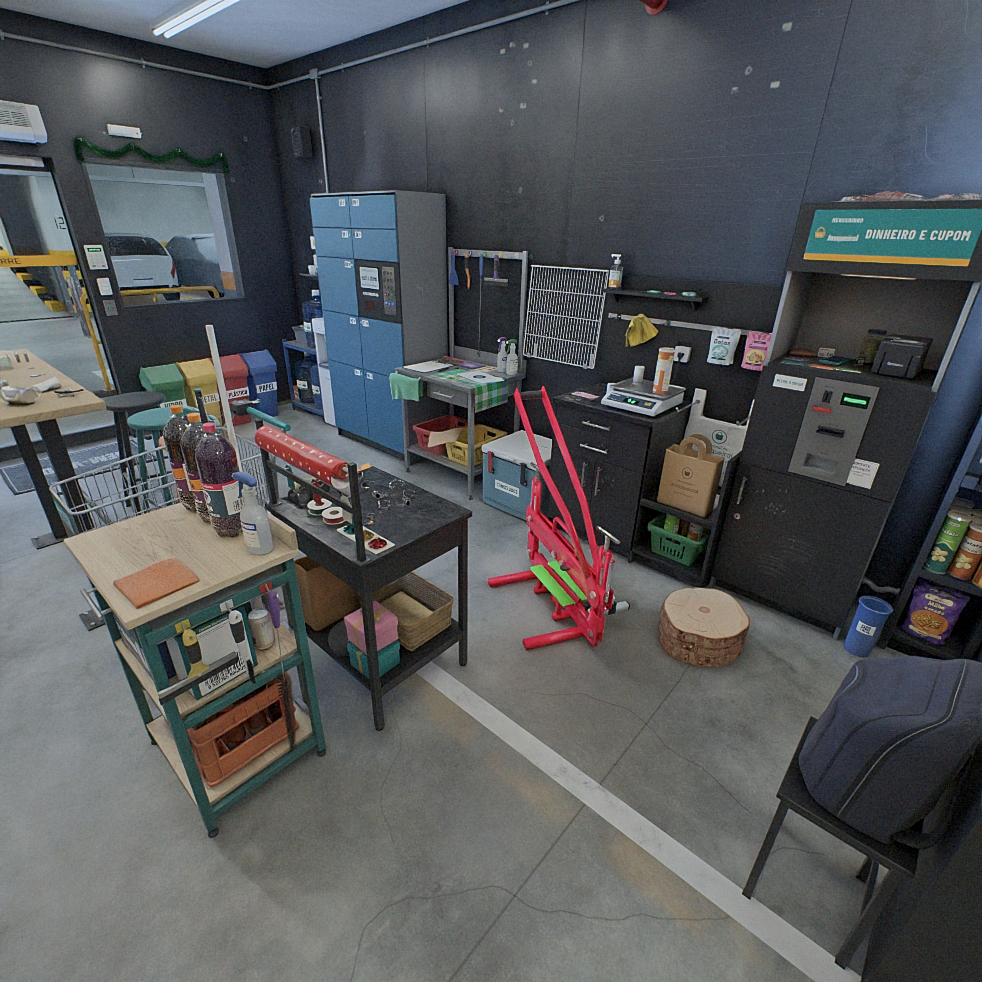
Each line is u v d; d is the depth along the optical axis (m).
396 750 1.906
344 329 4.169
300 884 1.512
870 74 2.066
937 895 1.104
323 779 1.801
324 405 4.945
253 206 4.761
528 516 2.822
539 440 3.547
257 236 4.864
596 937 1.411
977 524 2.110
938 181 2.035
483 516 3.472
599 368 3.276
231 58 4.250
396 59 3.560
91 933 1.399
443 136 3.504
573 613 2.509
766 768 1.868
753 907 1.481
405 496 2.031
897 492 2.348
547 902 1.483
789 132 2.289
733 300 2.631
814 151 2.255
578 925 1.435
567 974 1.340
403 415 3.882
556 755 1.899
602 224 2.973
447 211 3.682
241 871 1.540
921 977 1.186
